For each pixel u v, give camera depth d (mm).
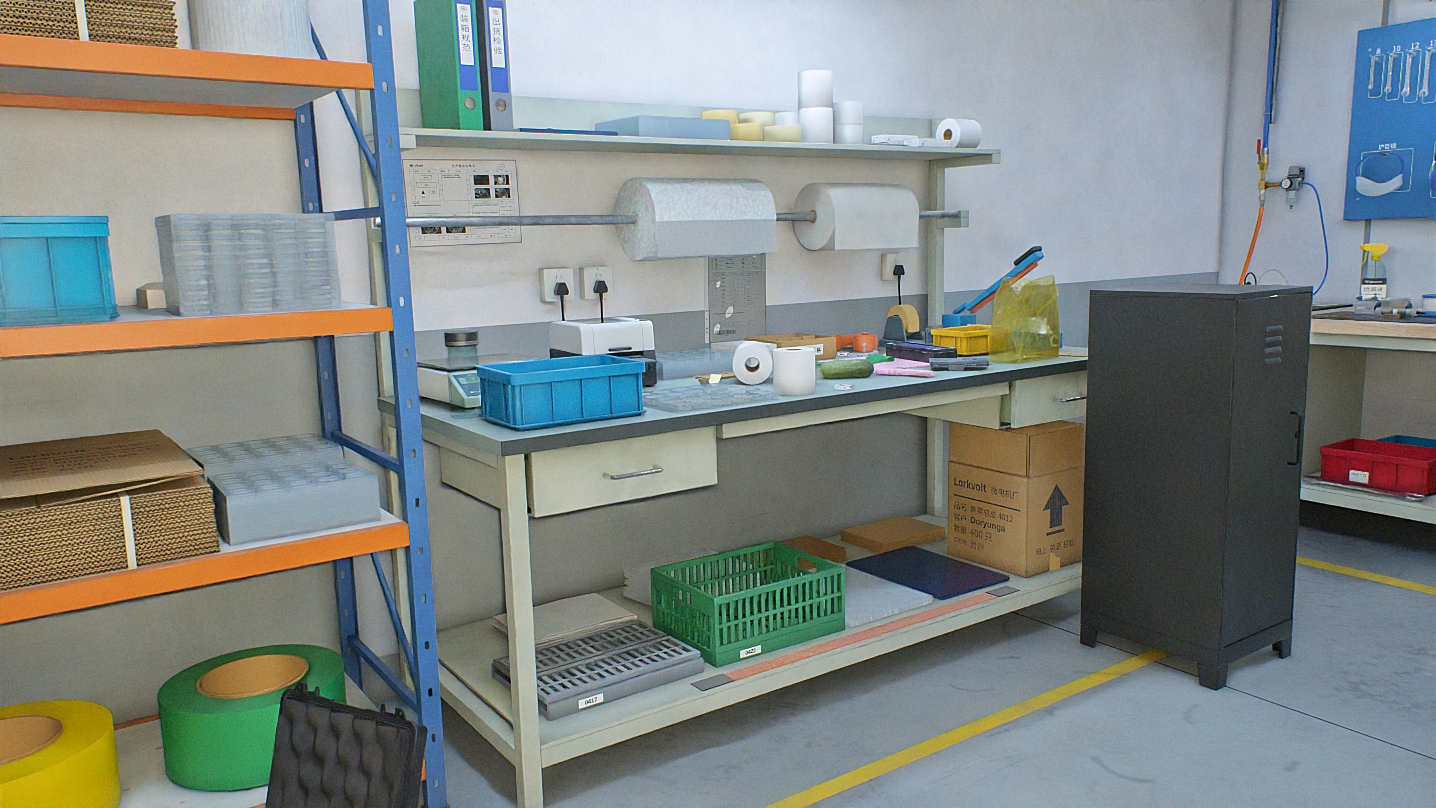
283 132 2470
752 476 3381
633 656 2528
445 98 2462
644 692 2393
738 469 3346
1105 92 4166
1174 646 2787
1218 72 4581
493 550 2895
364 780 1839
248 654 2356
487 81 2442
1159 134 4397
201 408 2438
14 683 2297
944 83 3664
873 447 3673
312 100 2306
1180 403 2693
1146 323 2743
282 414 2540
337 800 1855
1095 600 2967
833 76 3381
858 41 3423
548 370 2313
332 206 2550
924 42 3588
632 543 3150
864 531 3497
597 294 2950
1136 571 2851
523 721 2129
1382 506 3708
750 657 2569
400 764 1792
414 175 2653
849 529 3525
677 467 2264
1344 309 4142
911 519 3628
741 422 2356
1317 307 4148
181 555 1917
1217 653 2692
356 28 2536
